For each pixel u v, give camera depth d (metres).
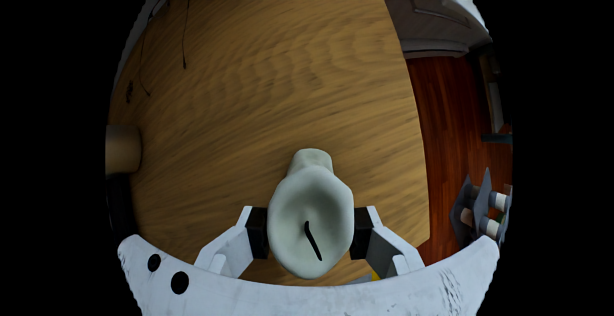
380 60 0.183
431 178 1.005
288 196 0.078
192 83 0.182
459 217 0.931
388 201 0.192
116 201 0.185
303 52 0.182
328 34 0.181
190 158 0.187
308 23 0.180
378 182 0.190
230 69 0.182
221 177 0.188
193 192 0.189
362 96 0.185
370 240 0.077
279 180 0.189
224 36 0.179
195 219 0.191
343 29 0.181
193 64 0.180
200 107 0.184
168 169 0.187
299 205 0.083
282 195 0.078
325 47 0.182
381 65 0.183
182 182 0.188
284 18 0.179
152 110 0.182
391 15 0.552
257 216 0.083
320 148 0.188
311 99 0.185
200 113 0.184
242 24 0.179
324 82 0.184
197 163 0.187
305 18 0.180
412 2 0.362
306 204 0.083
